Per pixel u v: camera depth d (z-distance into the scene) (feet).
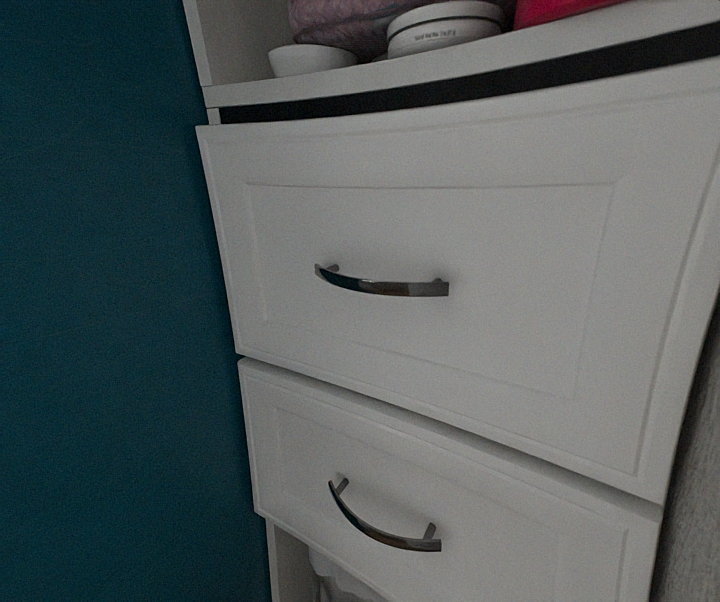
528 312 0.824
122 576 1.234
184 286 1.219
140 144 1.067
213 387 1.375
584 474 0.840
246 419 1.469
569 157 0.686
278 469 1.484
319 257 1.089
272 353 1.275
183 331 1.241
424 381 0.986
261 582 1.799
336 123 0.898
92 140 0.981
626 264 0.691
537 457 0.935
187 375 1.280
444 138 0.776
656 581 0.935
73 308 0.994
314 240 1.080
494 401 0.898
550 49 0.711
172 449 1.285
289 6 1.077
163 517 1.308
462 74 0.791
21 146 0.885
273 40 1.312
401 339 1.020
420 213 0.885
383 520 1.267
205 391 1.349
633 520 0.815
